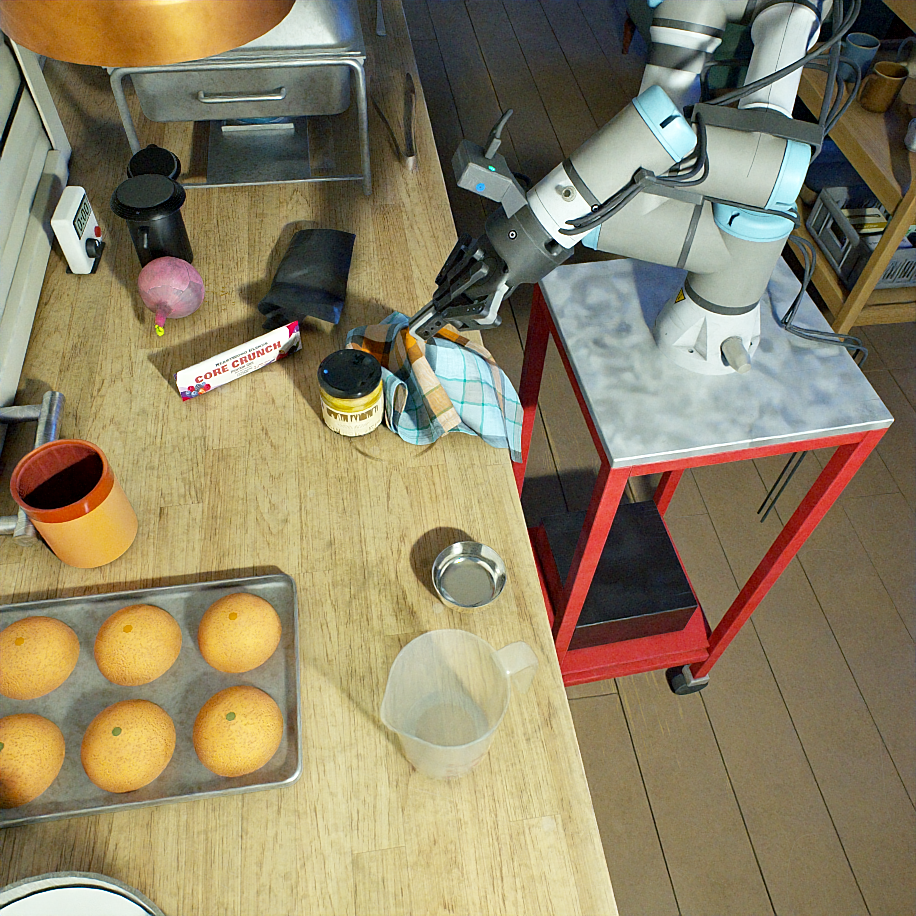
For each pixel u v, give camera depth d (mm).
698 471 1999
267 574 763
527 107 3015
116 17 413
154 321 965
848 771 1565
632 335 1017
